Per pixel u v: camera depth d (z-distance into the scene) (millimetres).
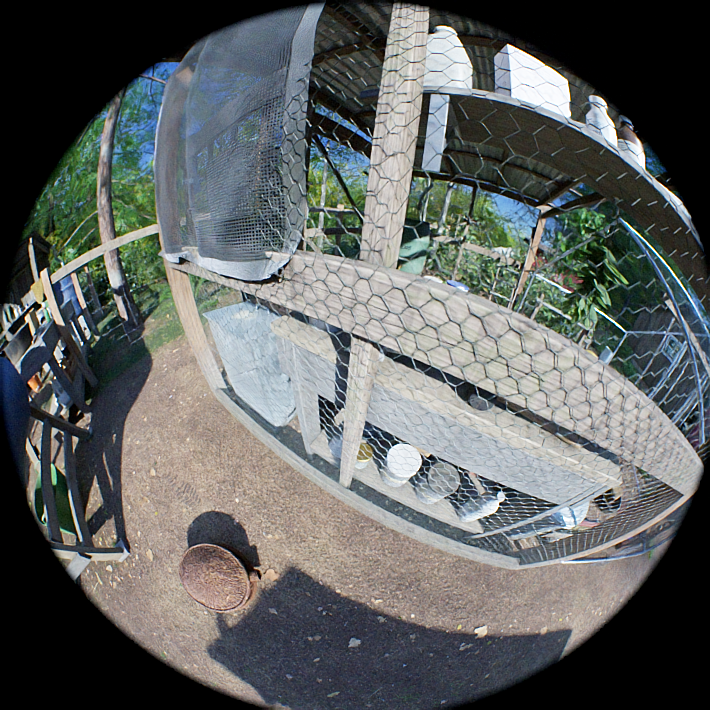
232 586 372
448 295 180
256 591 437
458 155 1345
